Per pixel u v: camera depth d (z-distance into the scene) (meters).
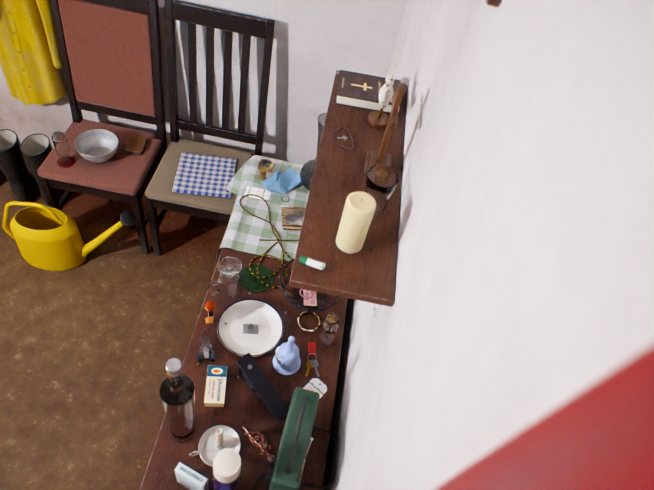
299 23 2.106
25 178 2.590
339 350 1.525
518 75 0.547
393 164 1.221
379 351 1.036
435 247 0.753
